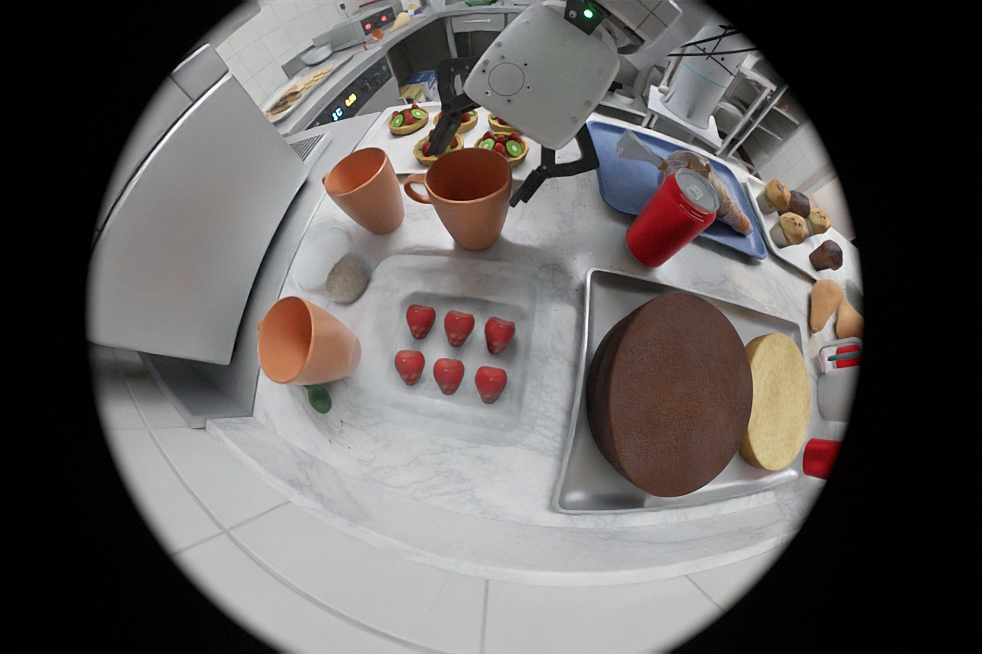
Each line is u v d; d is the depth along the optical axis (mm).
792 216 187
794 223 183
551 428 222
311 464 210
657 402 158
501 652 58
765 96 693
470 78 131
